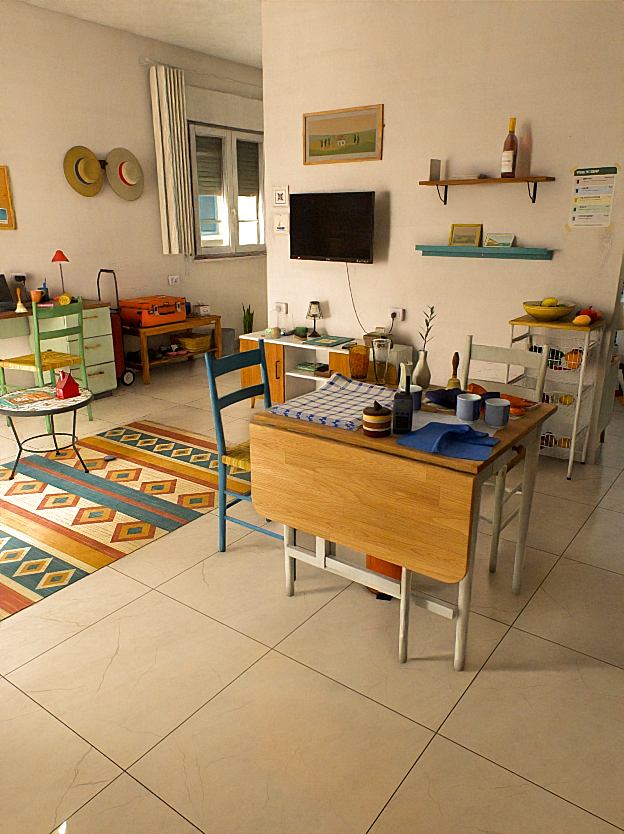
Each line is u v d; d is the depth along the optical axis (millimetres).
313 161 4334
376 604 2381
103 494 3311
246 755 1724
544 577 2561
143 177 5561
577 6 3232
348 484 1950
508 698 1926
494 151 3630
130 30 5200
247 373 4648
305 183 4434
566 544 2817
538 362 2691
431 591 2464
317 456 1998
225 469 2621
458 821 1543
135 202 5584
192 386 5407
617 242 3371
